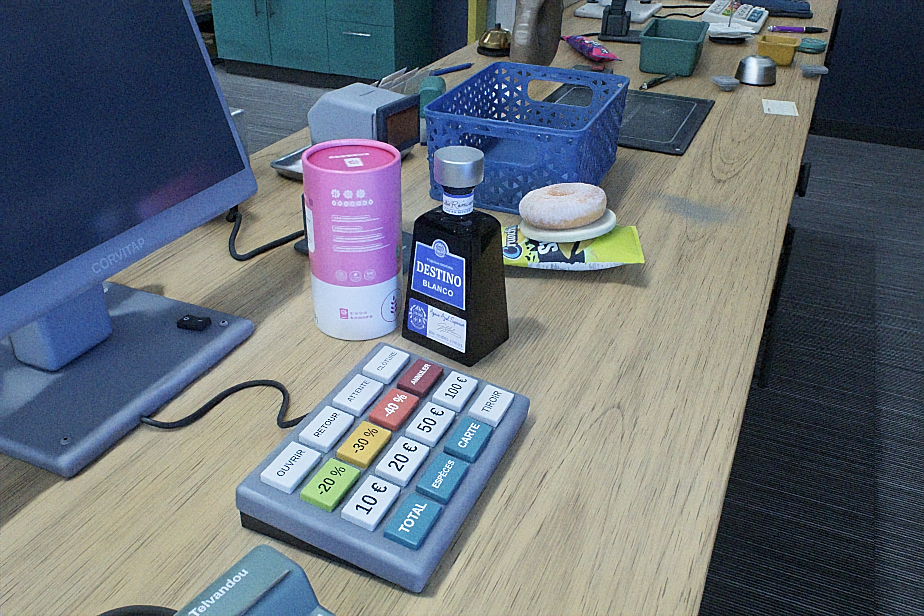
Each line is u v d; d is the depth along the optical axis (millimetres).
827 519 1846
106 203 608
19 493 570
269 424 641
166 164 660
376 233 700
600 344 751
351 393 607
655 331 773
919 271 2916
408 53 4606
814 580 1693
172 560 521
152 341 710
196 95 693
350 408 595
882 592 1670
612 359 730
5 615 482
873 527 1827
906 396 2260
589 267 843
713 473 603
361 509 515
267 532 538
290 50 4714
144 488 577
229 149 723
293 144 1203
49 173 569
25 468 592
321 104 808
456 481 546
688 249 927
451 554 530
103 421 615
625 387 694
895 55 3928
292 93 4677
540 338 758
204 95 701
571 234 830
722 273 878
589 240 847
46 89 571
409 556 497
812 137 4191
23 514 553
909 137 4056
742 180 1116
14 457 596
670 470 605
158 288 824
